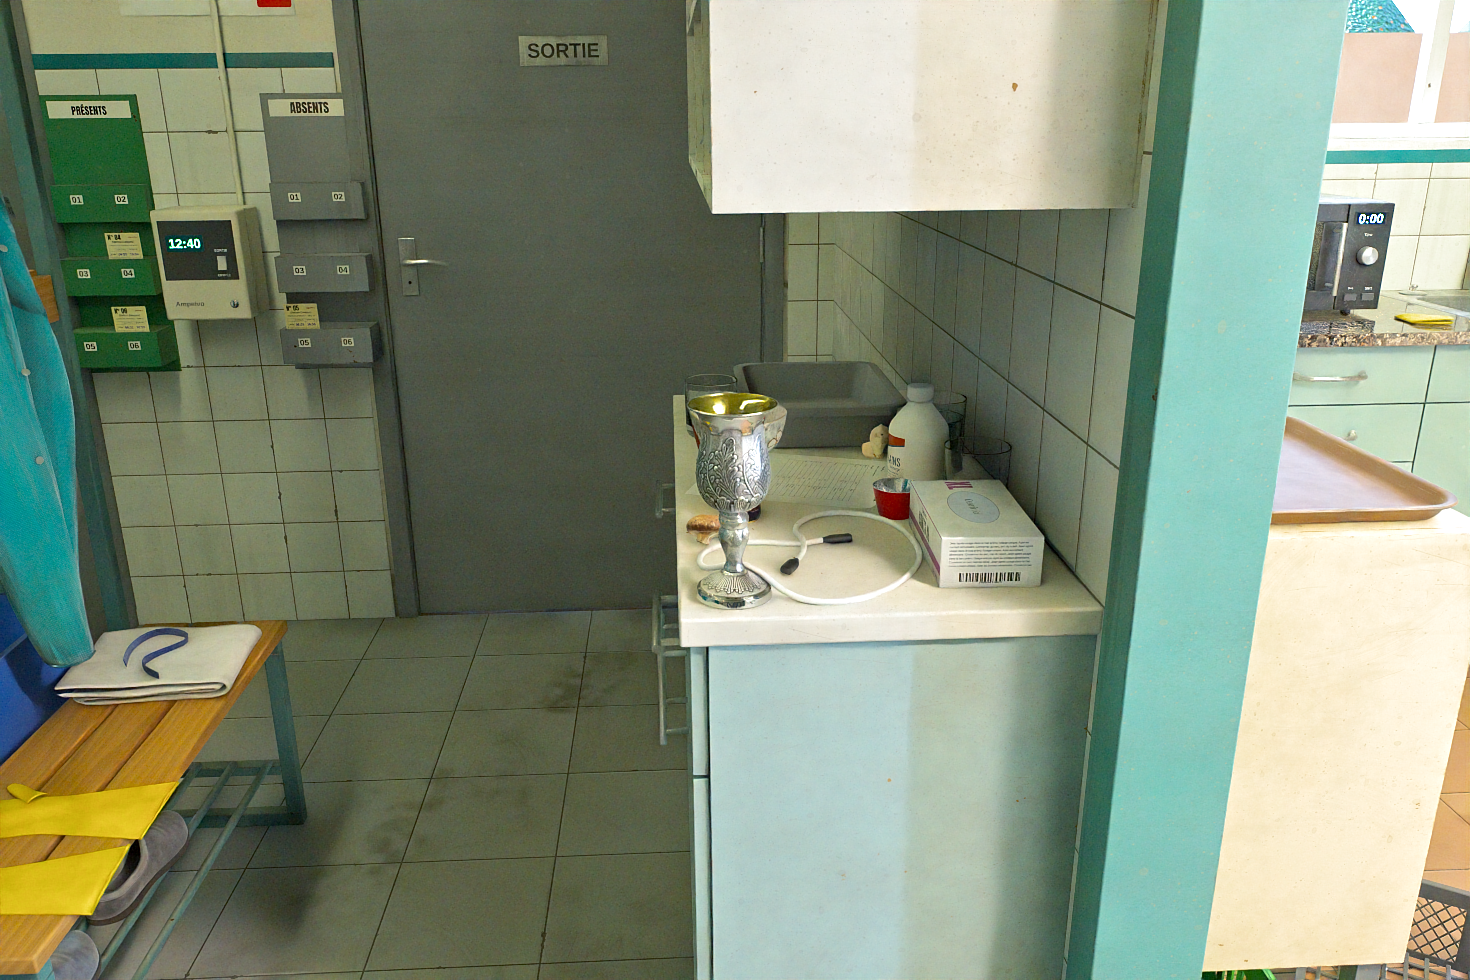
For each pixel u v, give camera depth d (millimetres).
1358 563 1198
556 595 3354
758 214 3037
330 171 2932
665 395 3180
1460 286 3189
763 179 1052
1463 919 2066
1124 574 1119
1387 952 1364
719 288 3094
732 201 1057
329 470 3190
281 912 2111
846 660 1203
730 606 1187
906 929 1317
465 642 3179
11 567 1745
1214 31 936
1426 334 2604
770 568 1296
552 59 2886
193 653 2039
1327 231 2747
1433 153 3068
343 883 2189
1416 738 1270
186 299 2875
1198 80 948
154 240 2828
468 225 3007
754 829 1263
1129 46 1032
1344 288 2794
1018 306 1455
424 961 1986
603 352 3133
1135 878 1201
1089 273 1206
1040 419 1379
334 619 3331
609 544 3312
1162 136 1009
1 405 1687
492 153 2953
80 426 2082
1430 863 2219
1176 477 1060
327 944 2029
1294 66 948
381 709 2826
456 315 3080
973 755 1248
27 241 2775
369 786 2503
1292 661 1231
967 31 1020
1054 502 1336
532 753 2627
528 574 3329
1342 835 1307
